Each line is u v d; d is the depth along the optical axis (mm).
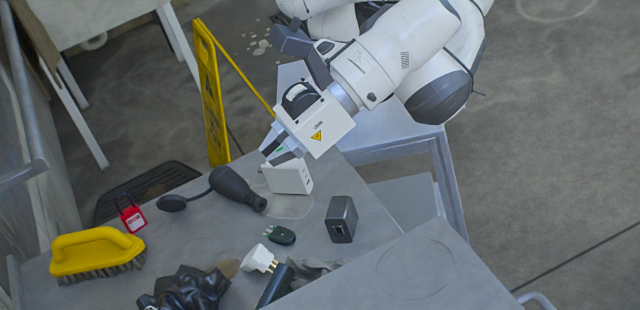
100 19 2856
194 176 2973
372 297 989
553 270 2235
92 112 3515
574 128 2635
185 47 3047
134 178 3057
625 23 2978
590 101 2711
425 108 1147
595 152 2529
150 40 3868
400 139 1794
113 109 3488
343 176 1476
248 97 3279
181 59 3615
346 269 1034
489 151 2660
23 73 1790
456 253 1006
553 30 3065
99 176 3144
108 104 3530
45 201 2487
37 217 2265
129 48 3864
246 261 1334
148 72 3645
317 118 1062
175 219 1512
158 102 3433
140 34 3942
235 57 3541
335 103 1061
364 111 1904
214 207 1508
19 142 2513
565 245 2289
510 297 935
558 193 2442
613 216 2321
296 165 1421
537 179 2508
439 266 997
